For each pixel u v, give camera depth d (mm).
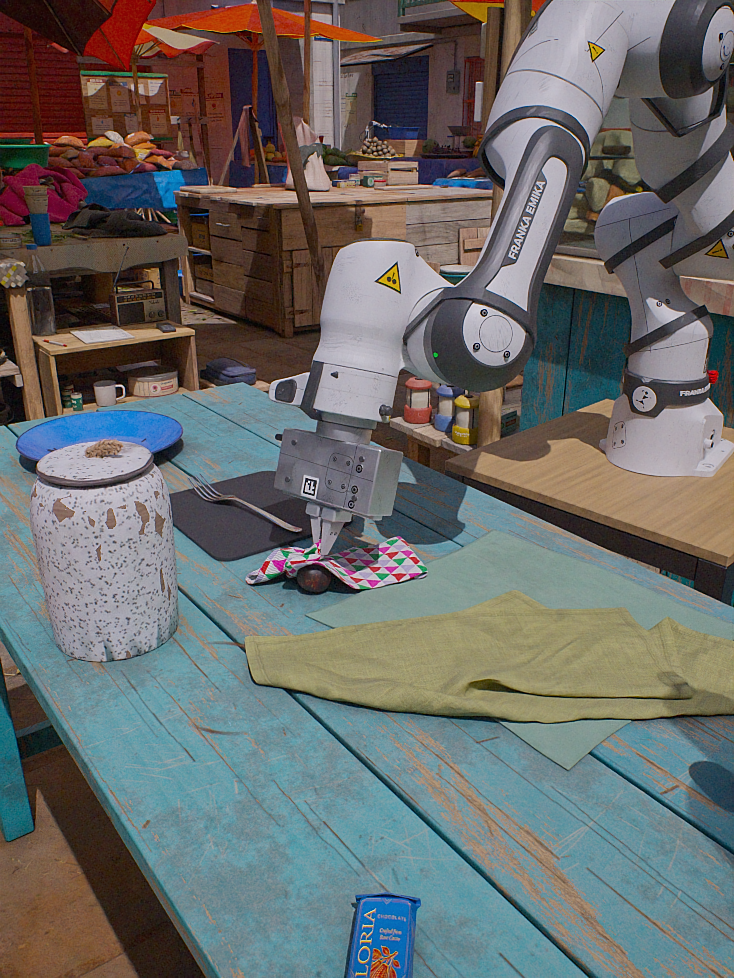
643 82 900
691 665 747
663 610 835
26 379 2721
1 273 2566
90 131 9425
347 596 863
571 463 1304
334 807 595
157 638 773
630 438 1271
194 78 10836
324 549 876
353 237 5132
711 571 1044
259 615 830
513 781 619
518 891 530
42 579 749
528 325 769
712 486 1220
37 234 2934
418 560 908
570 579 893
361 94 16533
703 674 735
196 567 920
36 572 910
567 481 1238
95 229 3181
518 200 775
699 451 1246
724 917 512
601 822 582
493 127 838
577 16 822
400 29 13958
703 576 1054
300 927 506
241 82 11271
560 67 818
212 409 1441
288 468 887
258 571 890
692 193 1074
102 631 742
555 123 806
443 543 973
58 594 735
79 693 715
